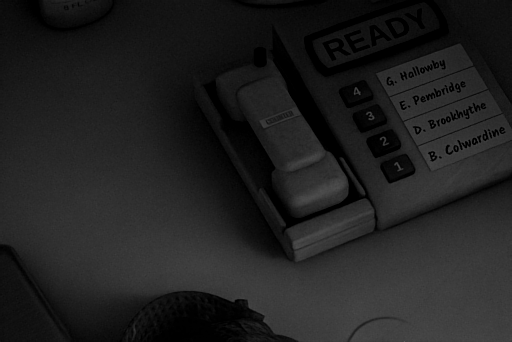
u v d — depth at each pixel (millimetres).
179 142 1034
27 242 979
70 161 1022
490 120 1009
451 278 967
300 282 963
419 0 1044
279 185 953
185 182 1012
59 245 978
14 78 1071
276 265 971
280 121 971
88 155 1026
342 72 1013
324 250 969
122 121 1046
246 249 979
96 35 1098
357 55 1019
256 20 1110
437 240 986
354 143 990
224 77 1003
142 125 1044
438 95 1013
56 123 1044
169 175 1016
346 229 965
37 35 1098
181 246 979
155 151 1029
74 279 961
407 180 982
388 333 940
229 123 1018
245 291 958
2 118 1046
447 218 998
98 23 1106
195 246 979
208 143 1034
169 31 1102
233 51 1089
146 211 997
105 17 1110
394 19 1036
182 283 961
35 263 968
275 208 956
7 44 1092
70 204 999
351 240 985
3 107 1053
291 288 960
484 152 999
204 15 1112
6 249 959
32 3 1120
